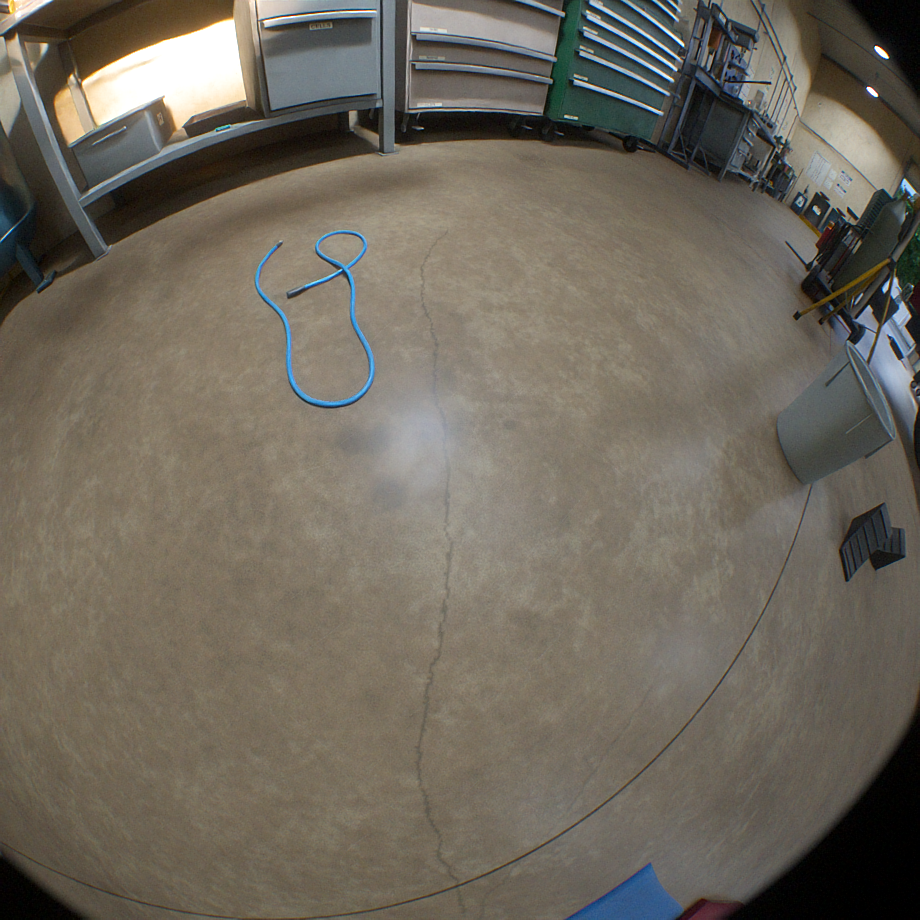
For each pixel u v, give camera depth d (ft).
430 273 2.103
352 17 1.781
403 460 1.442
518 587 1.164
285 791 0.684
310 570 1.192
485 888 0.371
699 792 0.443
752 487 1.320
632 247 2.533
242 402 1.577
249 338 1.797
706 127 5.512
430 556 1.234
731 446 1.469
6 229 1.531
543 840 0.518
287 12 1.555
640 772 0.642
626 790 0.597
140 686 0.831
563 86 3.202
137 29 1.476
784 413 1.494
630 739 0.750
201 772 0.666
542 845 0.503
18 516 1.112
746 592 1.010
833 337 2.439
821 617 0.746
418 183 2.903
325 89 2.416
